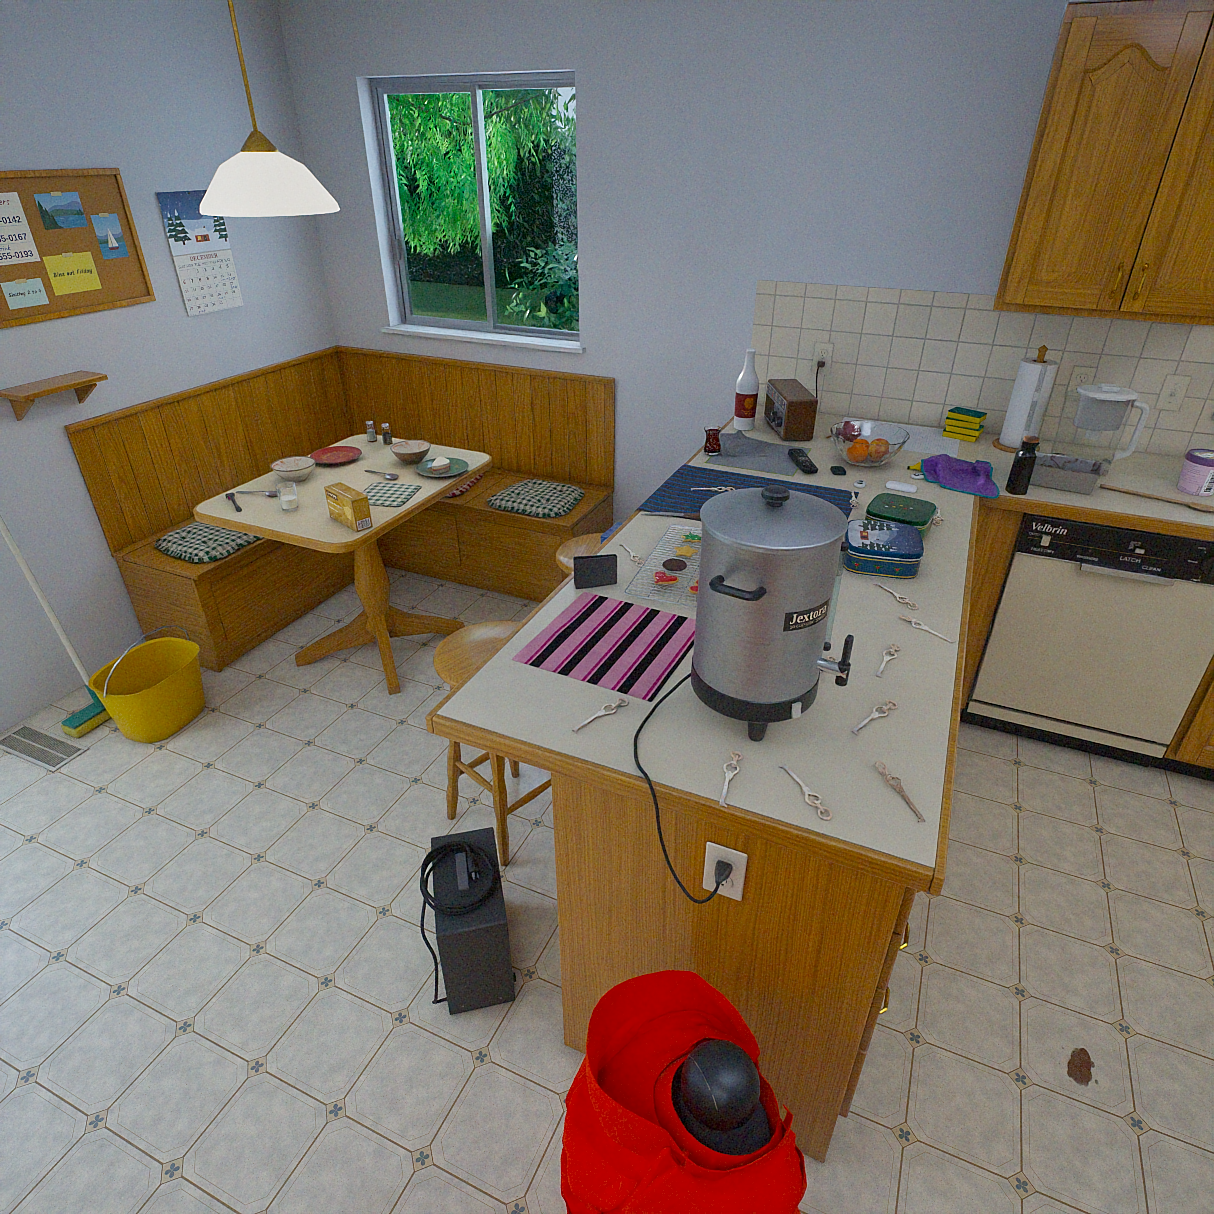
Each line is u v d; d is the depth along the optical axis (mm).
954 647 1617
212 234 3105
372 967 1985
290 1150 1624
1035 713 2676
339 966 1987
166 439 3099
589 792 1357
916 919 2112
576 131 2920
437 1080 1746
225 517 2575
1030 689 2581
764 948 1362
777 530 1167
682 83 2703
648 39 2682
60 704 2910
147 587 3005
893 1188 1567
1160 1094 1724
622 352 3260
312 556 3388
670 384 3240
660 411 3315
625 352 3254
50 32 2455
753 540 1157
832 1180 1579
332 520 2557
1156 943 2050
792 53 2534
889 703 1454
